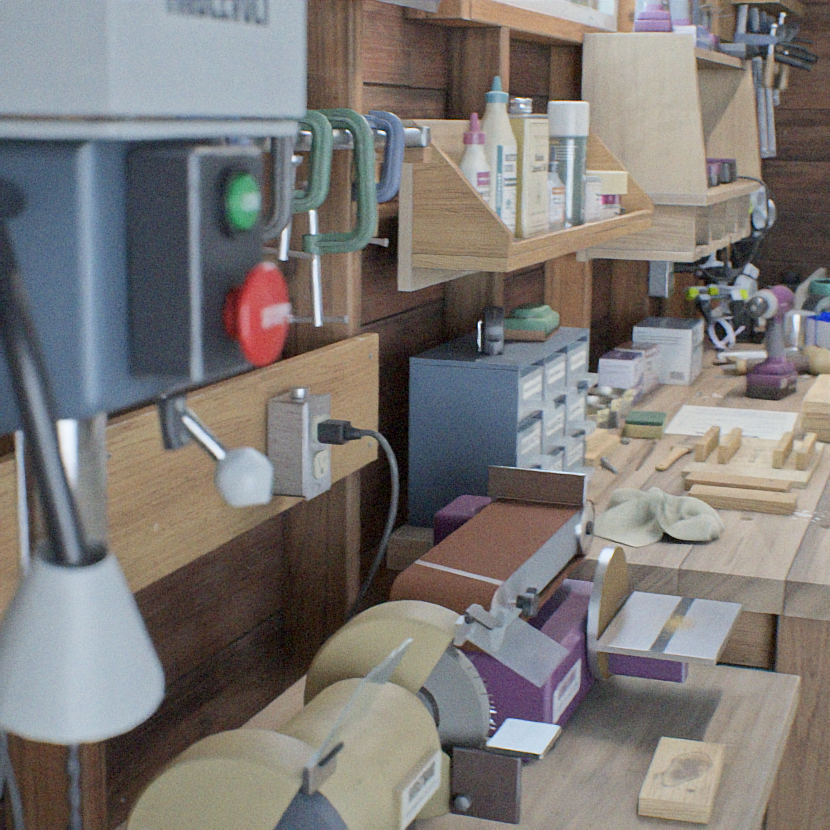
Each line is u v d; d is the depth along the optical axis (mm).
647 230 2841
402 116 2219
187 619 1701
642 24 2822
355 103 1814
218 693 1790
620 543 1994
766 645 1922
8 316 483
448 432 2026
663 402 2995
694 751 1537
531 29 2489
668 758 1520
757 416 2857
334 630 1932
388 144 1663
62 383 577
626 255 2853
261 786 1004
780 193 4987
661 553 1951
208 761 1015
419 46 2261
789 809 1922
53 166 562
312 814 1014
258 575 1869
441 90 2398
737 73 3444
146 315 585
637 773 1529
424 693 1317
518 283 2856
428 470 2045
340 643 1317
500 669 1572
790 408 2949
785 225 5001
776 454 2375
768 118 4497
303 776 997
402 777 1149
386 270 2200
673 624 1701
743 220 3486
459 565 1527
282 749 1025
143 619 1607
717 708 1701
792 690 1757
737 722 1662
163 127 556
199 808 1024
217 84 588
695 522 2004
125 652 504
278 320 602
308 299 1865
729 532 2054
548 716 1565
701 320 3316
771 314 2977
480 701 1300
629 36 2781
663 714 1683
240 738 1037
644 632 1676
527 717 1571
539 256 2074
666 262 3532
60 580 490
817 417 2652
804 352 3371
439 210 1956
